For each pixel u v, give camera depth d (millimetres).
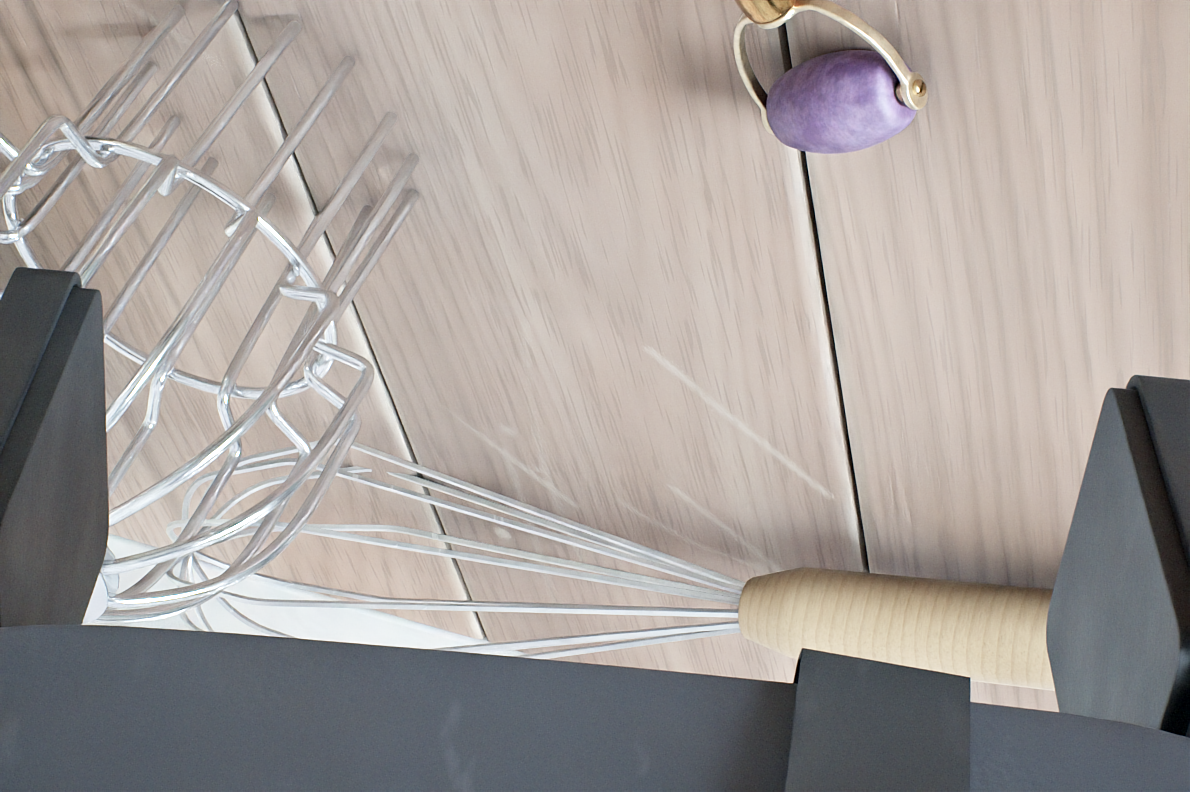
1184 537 184
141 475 649
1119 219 403
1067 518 481
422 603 537
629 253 471
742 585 523
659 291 477
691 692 144
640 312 486
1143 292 416
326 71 465
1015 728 144
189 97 492
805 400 486
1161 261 407
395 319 528
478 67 444
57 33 493
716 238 455
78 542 203
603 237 470
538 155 458
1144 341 426
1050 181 403
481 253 493
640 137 440
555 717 141
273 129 489
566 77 435
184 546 410
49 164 437
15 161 408
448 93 454
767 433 502
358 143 480
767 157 429
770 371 483
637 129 438
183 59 446
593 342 502
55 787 132
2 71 514
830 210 434
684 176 444
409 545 538
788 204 438
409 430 566
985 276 430
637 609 524
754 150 429
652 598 582
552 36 427
